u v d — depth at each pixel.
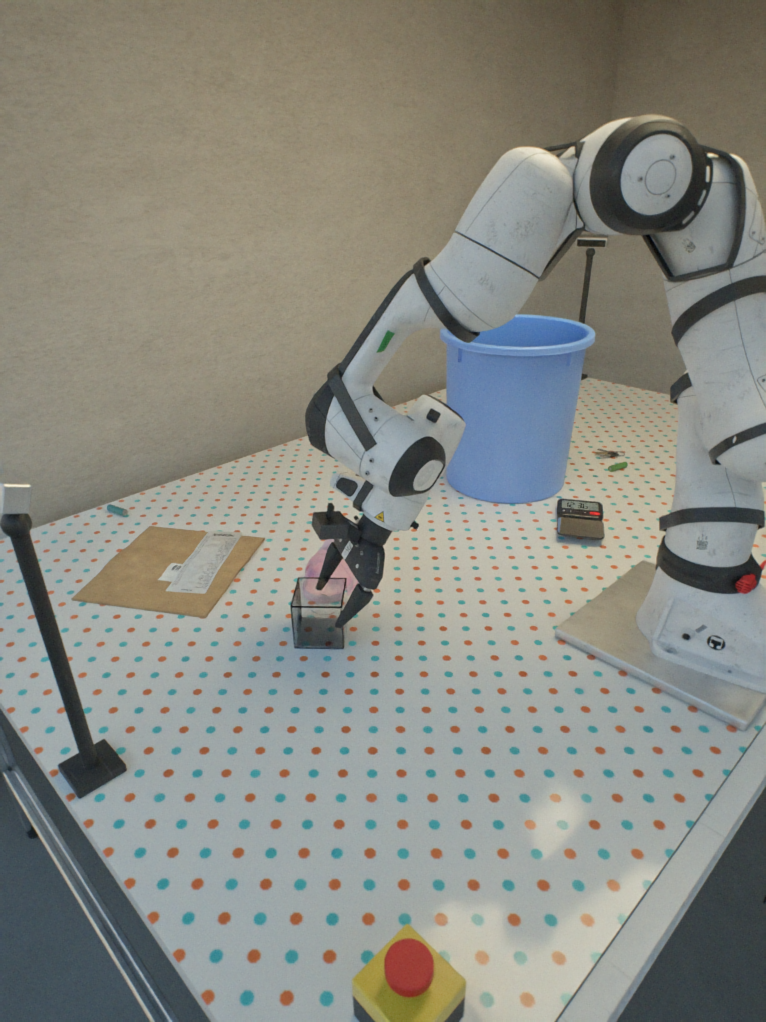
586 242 1.998
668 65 2.419
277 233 1.700
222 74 1.470
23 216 1.283
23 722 0.885
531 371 1.272
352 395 0.844
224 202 1.570
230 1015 0.578
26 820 1.526
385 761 0.819
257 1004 0.585
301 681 0.947
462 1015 0.570
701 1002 1.237
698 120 2.415
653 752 0.825
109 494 1.597
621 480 1.511
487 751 0.830
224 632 1.048
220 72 1.466
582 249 2.776
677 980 1.270
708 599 0.914
